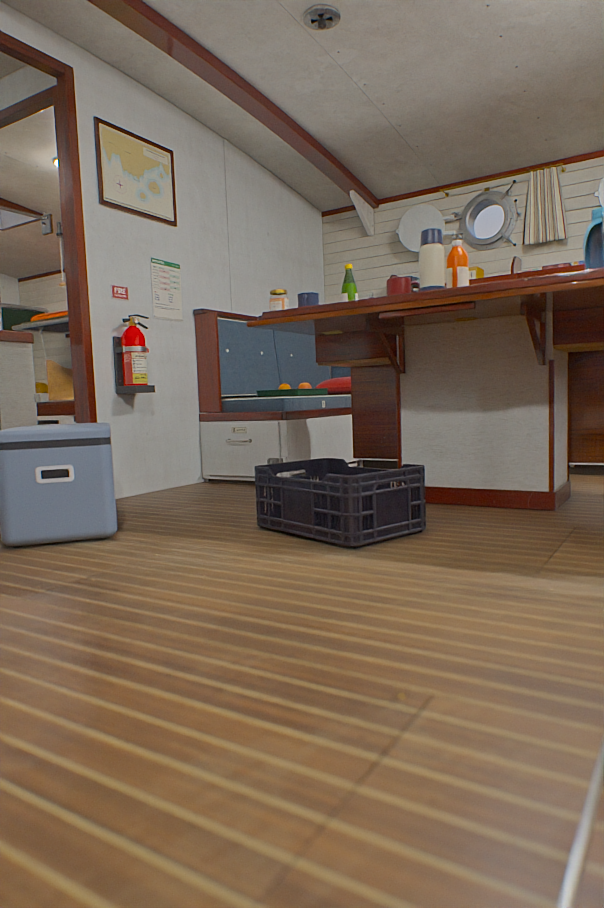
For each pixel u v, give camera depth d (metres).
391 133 3.522
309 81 3.057
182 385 3.369
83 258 2.806
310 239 4.450
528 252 3.854
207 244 3.520
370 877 0.579
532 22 2.617
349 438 3.765
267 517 2.119
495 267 3.966
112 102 2.936
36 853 0.627
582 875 0.574
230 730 0.848
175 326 3.316
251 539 2.013
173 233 3.291
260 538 2.022
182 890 0.572
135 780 0.743
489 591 1.398
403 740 0.807
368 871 0.587
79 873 0.598
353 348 2.665
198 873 0.592
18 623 1.304
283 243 4.162
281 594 1.432
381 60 2.885
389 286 2.089
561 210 3.640
